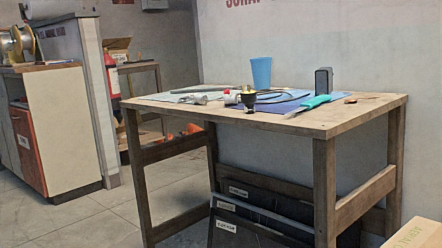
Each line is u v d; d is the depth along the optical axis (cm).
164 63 459.4
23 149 231.7
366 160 99.5
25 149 227.8
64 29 233.0
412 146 89.7
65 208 219.0
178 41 470.6
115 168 242.8
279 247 104.5
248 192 129.4
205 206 145.3
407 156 91.1
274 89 107.0
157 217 197.5
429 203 89.8
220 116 81.6
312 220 110.4
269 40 114.6
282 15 108.9
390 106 80.3
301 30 105.2
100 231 187.7
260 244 109.7
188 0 474.0
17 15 339.1
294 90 105.4
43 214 213.4
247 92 79.1
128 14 417.2
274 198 120.5
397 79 88.6
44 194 218.5
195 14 137.2
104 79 229.9
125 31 417.1
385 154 95.2
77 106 225.2
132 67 266.7
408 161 91.2
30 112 207.7
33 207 224.5
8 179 280.0
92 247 173.1
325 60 101.8
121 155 316.9
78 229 191.8
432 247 75.5
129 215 202.7
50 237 186.0
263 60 107.8
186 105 97.5
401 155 89.8
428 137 86.4
